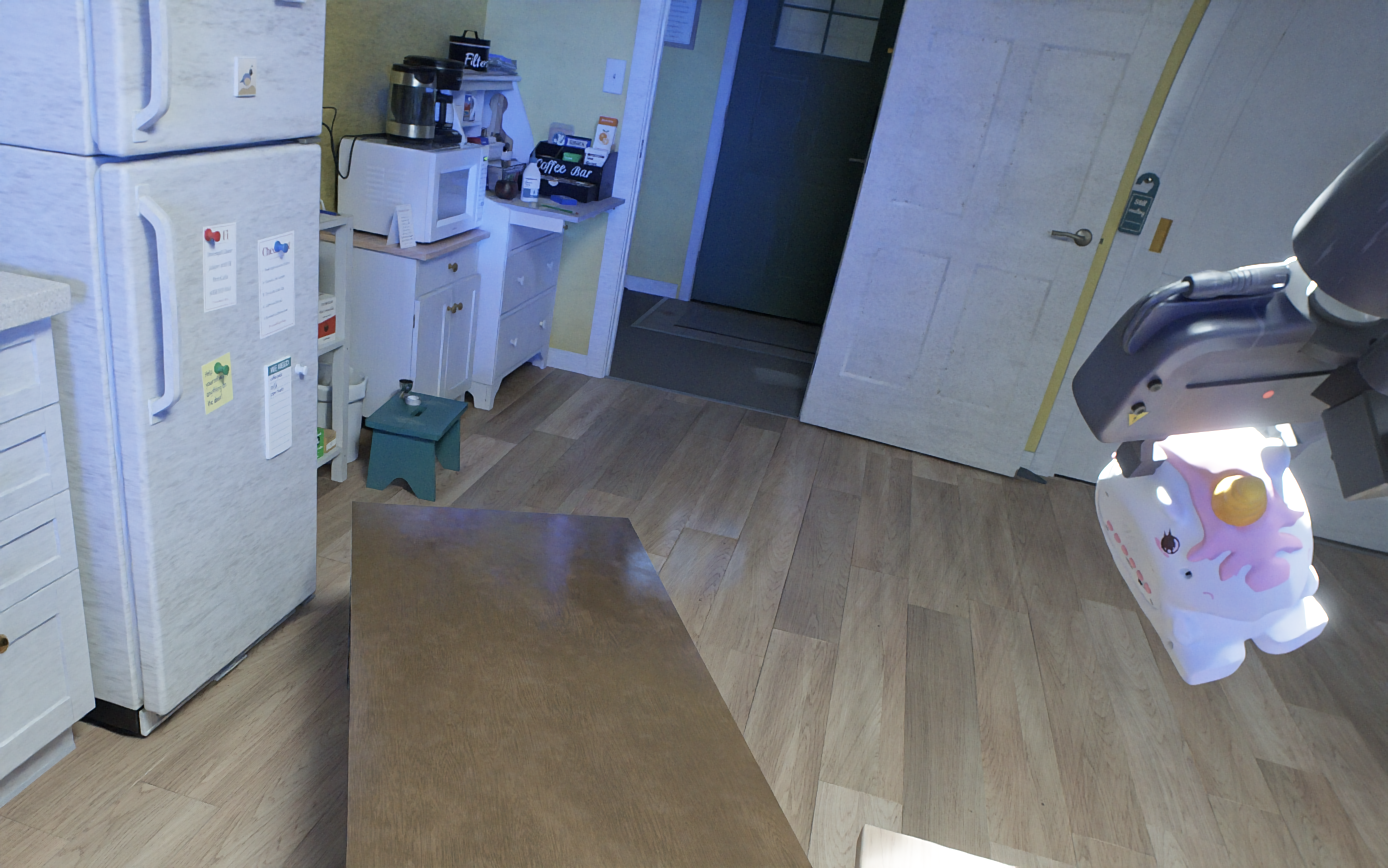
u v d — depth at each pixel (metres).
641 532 3.279
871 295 4.126
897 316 4.114
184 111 1.568
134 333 1.614
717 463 3.917
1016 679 2.759
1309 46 3.409
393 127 3.289
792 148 5.769
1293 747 2.641
